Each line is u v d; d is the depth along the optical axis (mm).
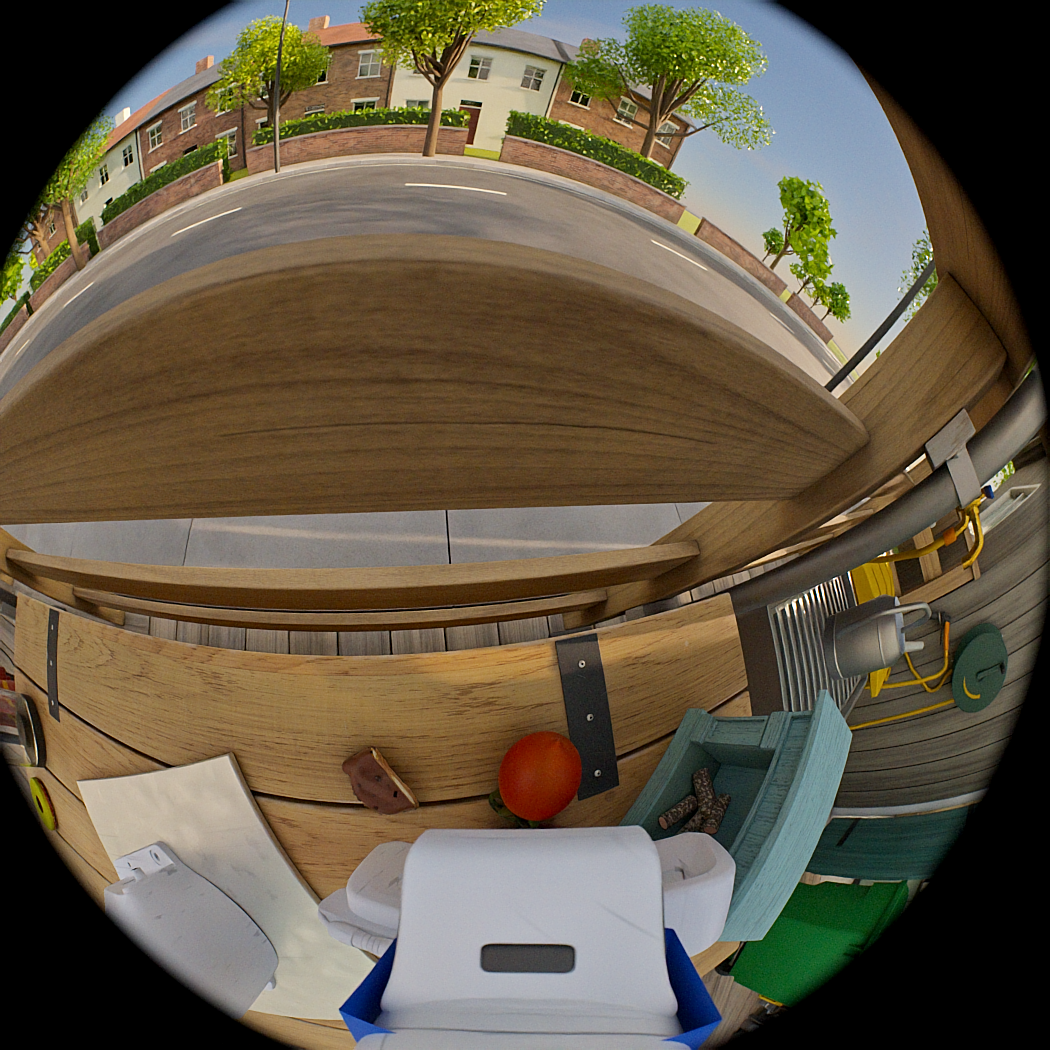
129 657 129
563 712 220
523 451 124
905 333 85
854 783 544
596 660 242
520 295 65
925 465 485
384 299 60
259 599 291
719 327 81
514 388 93
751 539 309
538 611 602
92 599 295
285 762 153
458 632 788
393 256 53
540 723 213
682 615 280
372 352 72
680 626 274
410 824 157
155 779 86
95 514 84
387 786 154
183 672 151
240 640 620
